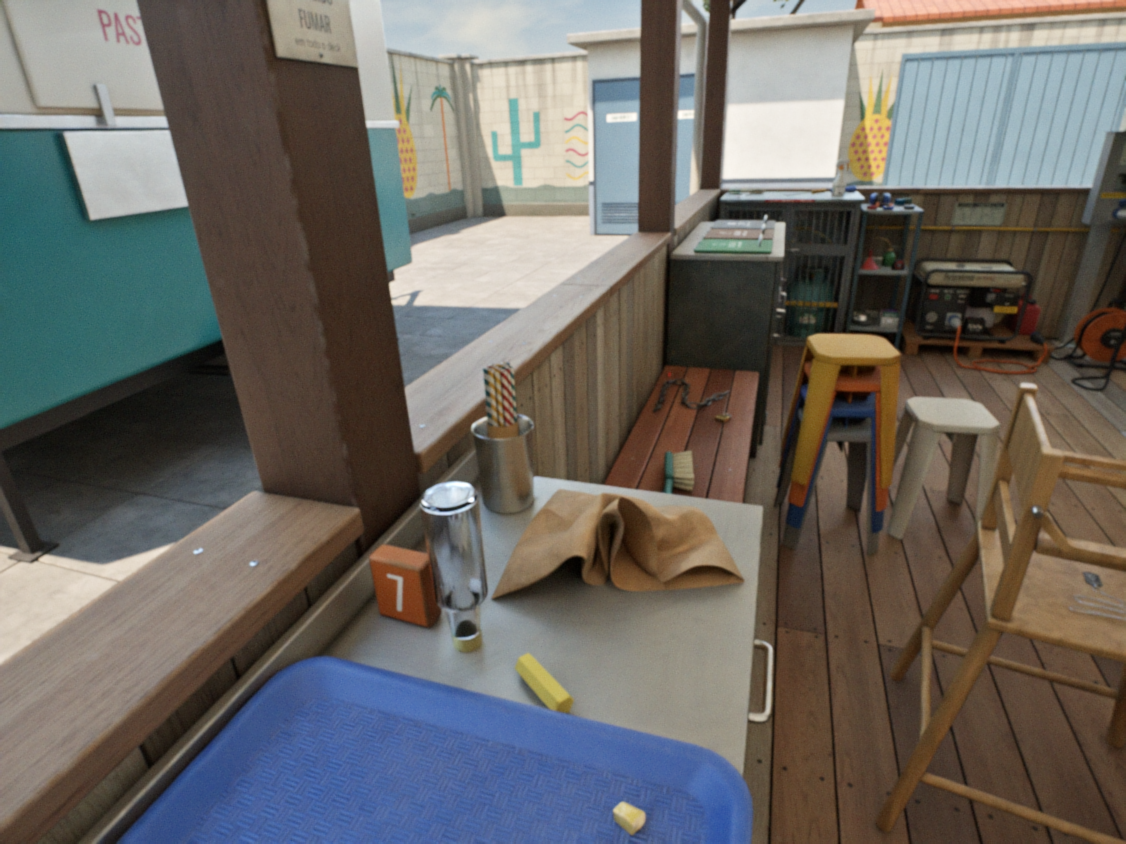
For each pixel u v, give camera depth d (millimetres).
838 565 2187
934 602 1551
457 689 561
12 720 470
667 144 2548
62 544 2484
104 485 2921
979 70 9302
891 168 10164
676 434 2150
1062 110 9181
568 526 857
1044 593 1189
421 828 468
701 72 4503
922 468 2206
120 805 459
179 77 585
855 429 2133
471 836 461
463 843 457
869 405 2089
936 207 4249
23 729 463
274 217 615
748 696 592
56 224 2232
